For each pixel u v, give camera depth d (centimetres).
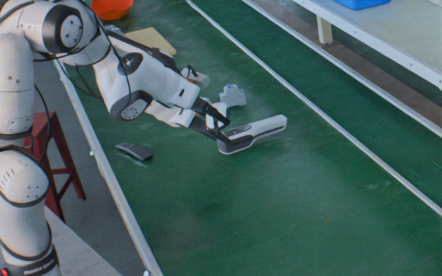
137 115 220.1
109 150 275.8
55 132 387.1
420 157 254.1
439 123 272.1
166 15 416.2
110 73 221.9
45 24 181.2
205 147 272.6
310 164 255.8
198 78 231.2
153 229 226.5
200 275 204.4
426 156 254.3
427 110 282.2
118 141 281.9
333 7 282.1
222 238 220.0
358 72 319.6
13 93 178.1
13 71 177.7
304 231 220.4
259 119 289.9
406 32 252.3
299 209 231.2
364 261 205.2
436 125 271.3
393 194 234.8
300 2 299.9
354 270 201.9
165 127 289.8
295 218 226.9
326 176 247.8
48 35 181.2
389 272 199.9
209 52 359.0
